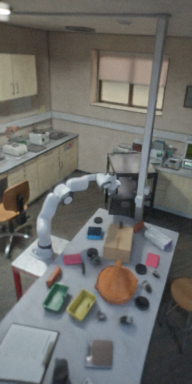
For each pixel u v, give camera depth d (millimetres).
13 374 1338
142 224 2443
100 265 2001
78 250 2134
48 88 4730
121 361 1396
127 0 1452
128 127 4347
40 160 3967
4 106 3840
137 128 4287
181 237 3571
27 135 4467
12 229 3174
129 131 4368
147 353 2157
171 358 2144
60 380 1240
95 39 4077
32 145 4176
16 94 3601
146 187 2442
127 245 2034
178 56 3681
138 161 3386
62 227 3588
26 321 1554
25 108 4272
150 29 2939
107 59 4357
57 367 1324
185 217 4028
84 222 3726
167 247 2235
